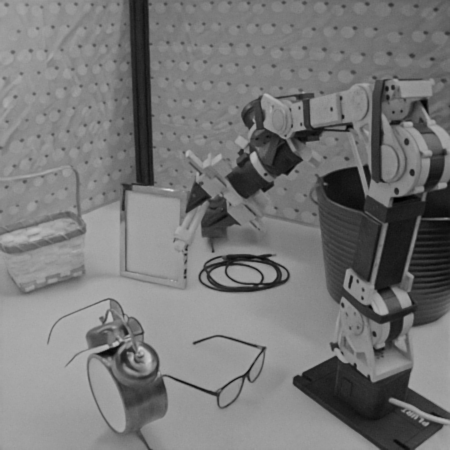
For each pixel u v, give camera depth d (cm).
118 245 129.6
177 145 157.8
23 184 129.4
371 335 69.3
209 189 90.2
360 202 115.1
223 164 87.0
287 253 126.2
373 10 115.5
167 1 143.9
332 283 102.0
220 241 132.5
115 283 111.3
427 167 58.1
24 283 104.1
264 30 131.4
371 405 71.0
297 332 94.7
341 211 91.2
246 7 131.9
